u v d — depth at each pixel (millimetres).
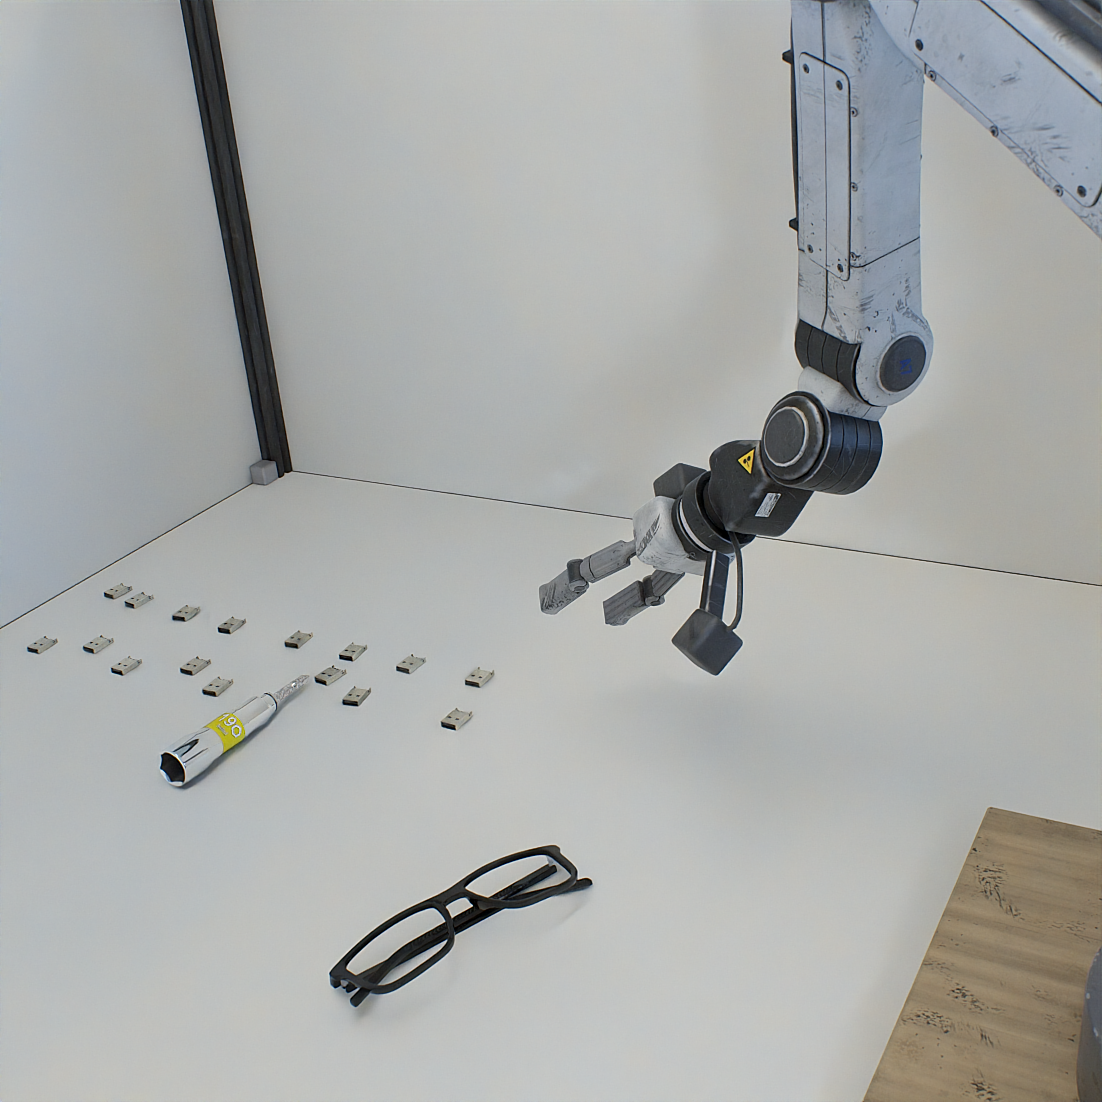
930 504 1031
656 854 757
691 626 716
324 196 1183
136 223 1142
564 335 1125
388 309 1200
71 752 902
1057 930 654
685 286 1055
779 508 726
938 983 630
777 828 769
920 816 768
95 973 706
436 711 912
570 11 1008
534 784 827
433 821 802
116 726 927
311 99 1149
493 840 781
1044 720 843
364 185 1159
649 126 1015
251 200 1223
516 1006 661
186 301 1205
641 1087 609
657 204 1038
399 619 1035
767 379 1053
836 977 661
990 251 934
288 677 969
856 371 660
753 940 689
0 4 997
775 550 1089
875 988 652
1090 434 952
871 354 656
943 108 911
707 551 762
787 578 1044
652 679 926
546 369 1146
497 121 1074
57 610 1097
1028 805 768
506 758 855
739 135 985
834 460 680
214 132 1186
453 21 1057
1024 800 773
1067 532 989
